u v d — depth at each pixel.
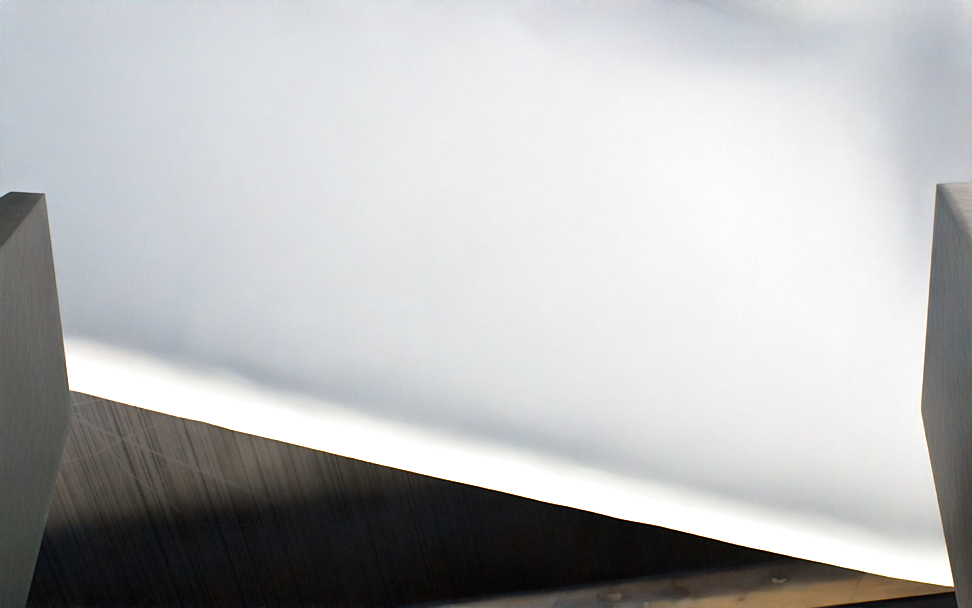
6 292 0.102
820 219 0.190
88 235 0.171
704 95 0.189
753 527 0.184
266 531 0.263
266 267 0.175
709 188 0.188
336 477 0.258
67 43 0.174
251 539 0.264
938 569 0.188
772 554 0.267
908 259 0.191
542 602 0.243
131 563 0.266
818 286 0.188
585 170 0.185
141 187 0.173
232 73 0.178
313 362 0.174
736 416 0.184
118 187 0.173
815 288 0.188
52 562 0.266
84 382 0.172
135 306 0.171
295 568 0.267
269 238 0.175
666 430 0.182
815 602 0.237
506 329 0.180
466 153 0.182
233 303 0.173
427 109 0.182
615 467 0.180
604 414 0.180
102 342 0.170
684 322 0.184
